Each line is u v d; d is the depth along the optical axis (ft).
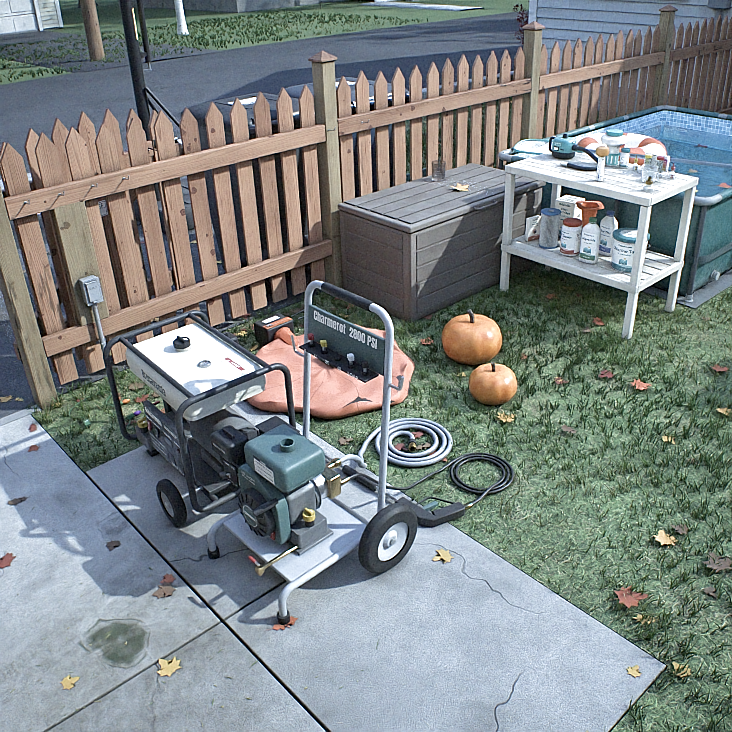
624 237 12.311
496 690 6.839
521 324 13.156
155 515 9.136
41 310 10.918
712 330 12.780
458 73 14.947
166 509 8.995
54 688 6.995
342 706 6.756
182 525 8.964
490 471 9.675
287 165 12.956
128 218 11.335
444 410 10.944
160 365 8.899
